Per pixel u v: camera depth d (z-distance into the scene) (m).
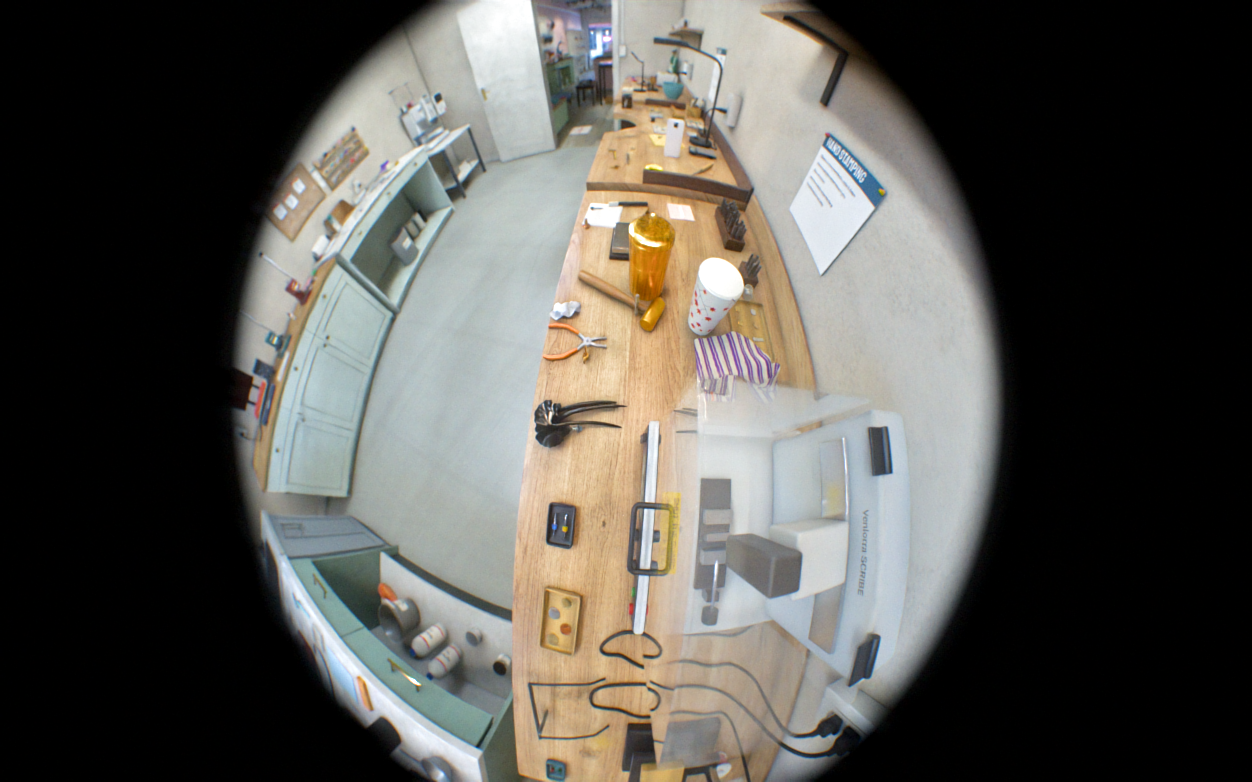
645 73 1.509
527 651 0.287
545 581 0.333
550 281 1.639
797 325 0.406
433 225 1.911
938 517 0.085
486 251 1.796
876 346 0.212
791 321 0.427
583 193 2.011
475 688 0.669
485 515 1.166
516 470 1.248
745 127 0.510
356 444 1.249
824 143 0.224
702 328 0.434
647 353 0.452
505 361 1.450
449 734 0.193
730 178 0.651
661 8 0.799
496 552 1.104
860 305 0.239
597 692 0.263
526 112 1.862
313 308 0.724
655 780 0.132
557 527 0.359
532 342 1.486
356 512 1.092
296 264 0.635
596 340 0.461
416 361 1.478
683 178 0.574
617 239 0.510
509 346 1.483
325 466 0.883
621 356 0.451
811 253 0.344
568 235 1.797
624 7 0.824
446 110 1.585
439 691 0.311
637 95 1.149
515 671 0.271
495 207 2.031
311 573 0.321
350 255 0.941
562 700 0.254
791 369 0.429
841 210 0.239
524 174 2.244
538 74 1.455
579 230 0.567
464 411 1.353
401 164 1.143
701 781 0.154
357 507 1.106
